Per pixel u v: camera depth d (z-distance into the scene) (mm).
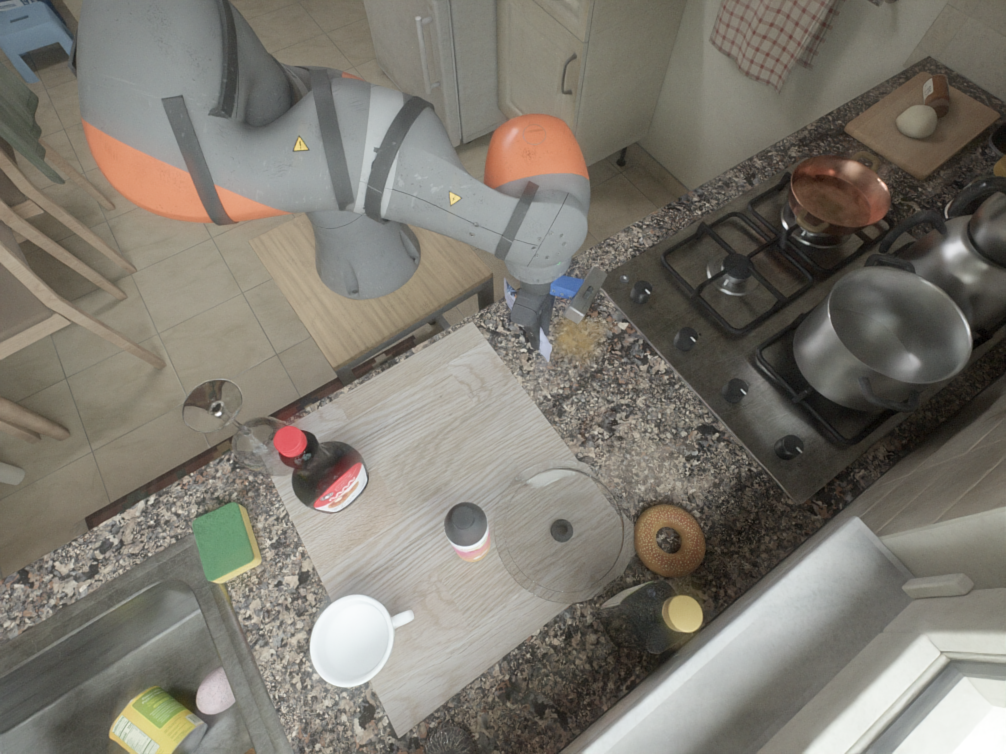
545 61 1873
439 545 786
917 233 1058
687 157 2139
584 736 668
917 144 1146
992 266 795
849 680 468
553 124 609
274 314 2028
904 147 1142
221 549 748
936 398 900
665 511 780
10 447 1788
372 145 530
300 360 1941
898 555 576
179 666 864
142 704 783
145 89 460
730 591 763
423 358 924
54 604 749
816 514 812
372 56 2714
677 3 1763
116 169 493
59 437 1780
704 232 1031
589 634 737
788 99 1661
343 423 870
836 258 1022
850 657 533
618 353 933
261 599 753
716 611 751
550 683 711
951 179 1123
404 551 782
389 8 2156
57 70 2640
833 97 1545
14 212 1634
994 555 474
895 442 865
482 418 875
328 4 2906
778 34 1503
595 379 910
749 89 1756
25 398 1867
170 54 457
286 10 2878
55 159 1991
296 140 520
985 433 667
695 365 917
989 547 474
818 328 806
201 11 469
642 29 1760
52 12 2573
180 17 456
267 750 674
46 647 724
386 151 530
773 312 950
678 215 1074
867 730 427
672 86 2019
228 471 834
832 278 1001
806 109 1630
